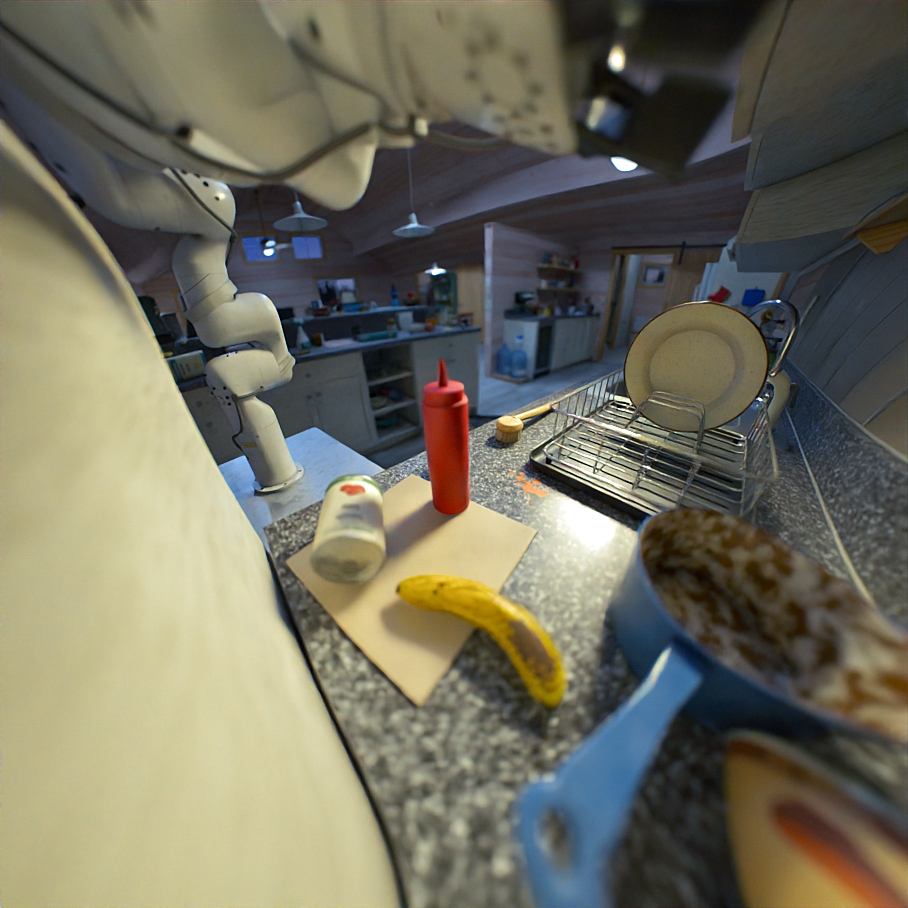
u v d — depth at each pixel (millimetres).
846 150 655
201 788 57
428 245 6577
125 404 111
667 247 3567
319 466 688
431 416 298
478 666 216
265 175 170
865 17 245
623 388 977
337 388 1838
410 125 153
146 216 284
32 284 86
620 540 326
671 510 245
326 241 7132
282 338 526
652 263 5646
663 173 120
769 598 206
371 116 152
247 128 138
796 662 176
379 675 210
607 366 4817
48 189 138
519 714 183
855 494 297
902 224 568
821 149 633
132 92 210
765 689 118
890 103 554
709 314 435
